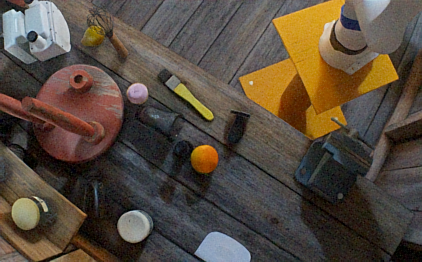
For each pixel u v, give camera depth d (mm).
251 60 2029
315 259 1032
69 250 920
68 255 848
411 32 2018
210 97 1110
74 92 1096
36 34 937
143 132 1105
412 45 2006
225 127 1096
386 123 1934
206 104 1108
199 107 1095
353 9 900
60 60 1149
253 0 2079
